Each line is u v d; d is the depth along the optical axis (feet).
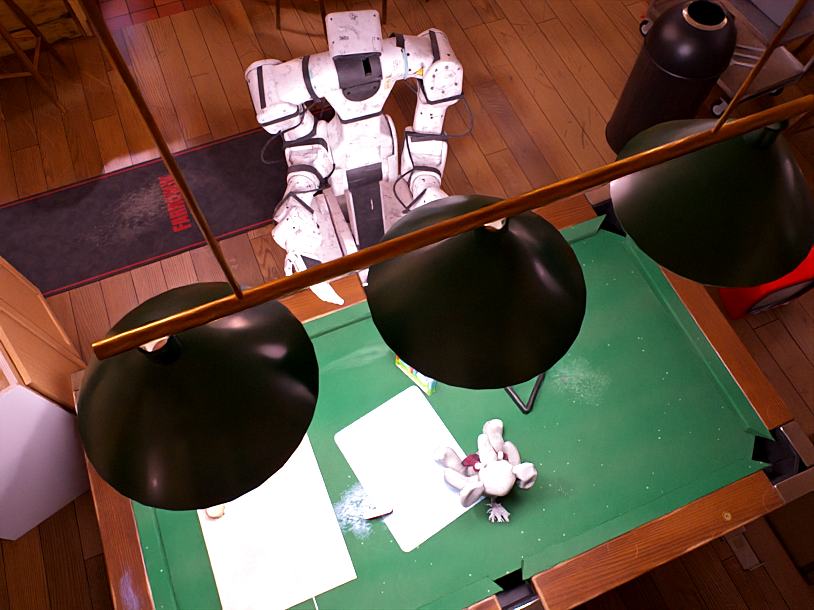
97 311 9.060
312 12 11.785
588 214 6.659
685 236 3.118
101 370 2.698
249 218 9.765
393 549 5.318
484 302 2.730
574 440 5.740
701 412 5.869
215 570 5.216
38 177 10.072
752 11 9.464
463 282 2.715
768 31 9.282
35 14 10.745
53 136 10.436
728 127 2.729
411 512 5.437
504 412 5.847
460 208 2.923
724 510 5.361
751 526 7.879
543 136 10.557
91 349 8.805
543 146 10.464
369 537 5.357
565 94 10.970
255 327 2.776
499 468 4.978
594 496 5.526
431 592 5.178
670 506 5.372
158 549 5.176
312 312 6.124
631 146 3.480
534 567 5.150
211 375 2.494
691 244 3.116
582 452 5.693
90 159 10.239
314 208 8.388
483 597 5.048
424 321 2.854
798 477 5.484
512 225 2.758
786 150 2.965
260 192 9.980
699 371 6.045
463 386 2.904
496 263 2.676
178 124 10.578
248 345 2.673
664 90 8.926
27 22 9.977
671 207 3.133
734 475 5.492
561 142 10.506
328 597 5.153
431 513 5.436
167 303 2.800
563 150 10.433
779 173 2.945
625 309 6.324
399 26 11.650
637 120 9.622
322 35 11.526
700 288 6.289
